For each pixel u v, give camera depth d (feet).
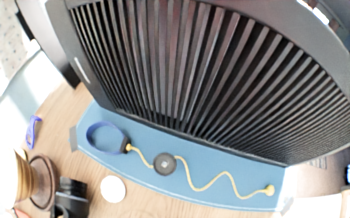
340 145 0.206
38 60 0.518
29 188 0.199
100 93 0.498
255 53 0.171
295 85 0.178
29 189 0.198
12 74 0.281
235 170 0.570
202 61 0.228
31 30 0.241
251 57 0.180
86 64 0.338
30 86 0.514
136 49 0.248
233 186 0.522
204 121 0.448
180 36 0.196
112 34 0.234
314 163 3.177
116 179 0.476
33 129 0.467
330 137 0.215
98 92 0.497
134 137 0.611
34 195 0.239
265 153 0.493
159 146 0.603
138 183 0.500
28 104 0.529
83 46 0.277
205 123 0.437
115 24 0.198
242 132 0.397
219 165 0.580
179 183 0.522
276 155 0.465
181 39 0.200
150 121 0.583
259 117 0.305
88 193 0.430
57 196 0.259
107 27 0.206
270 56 0.174
